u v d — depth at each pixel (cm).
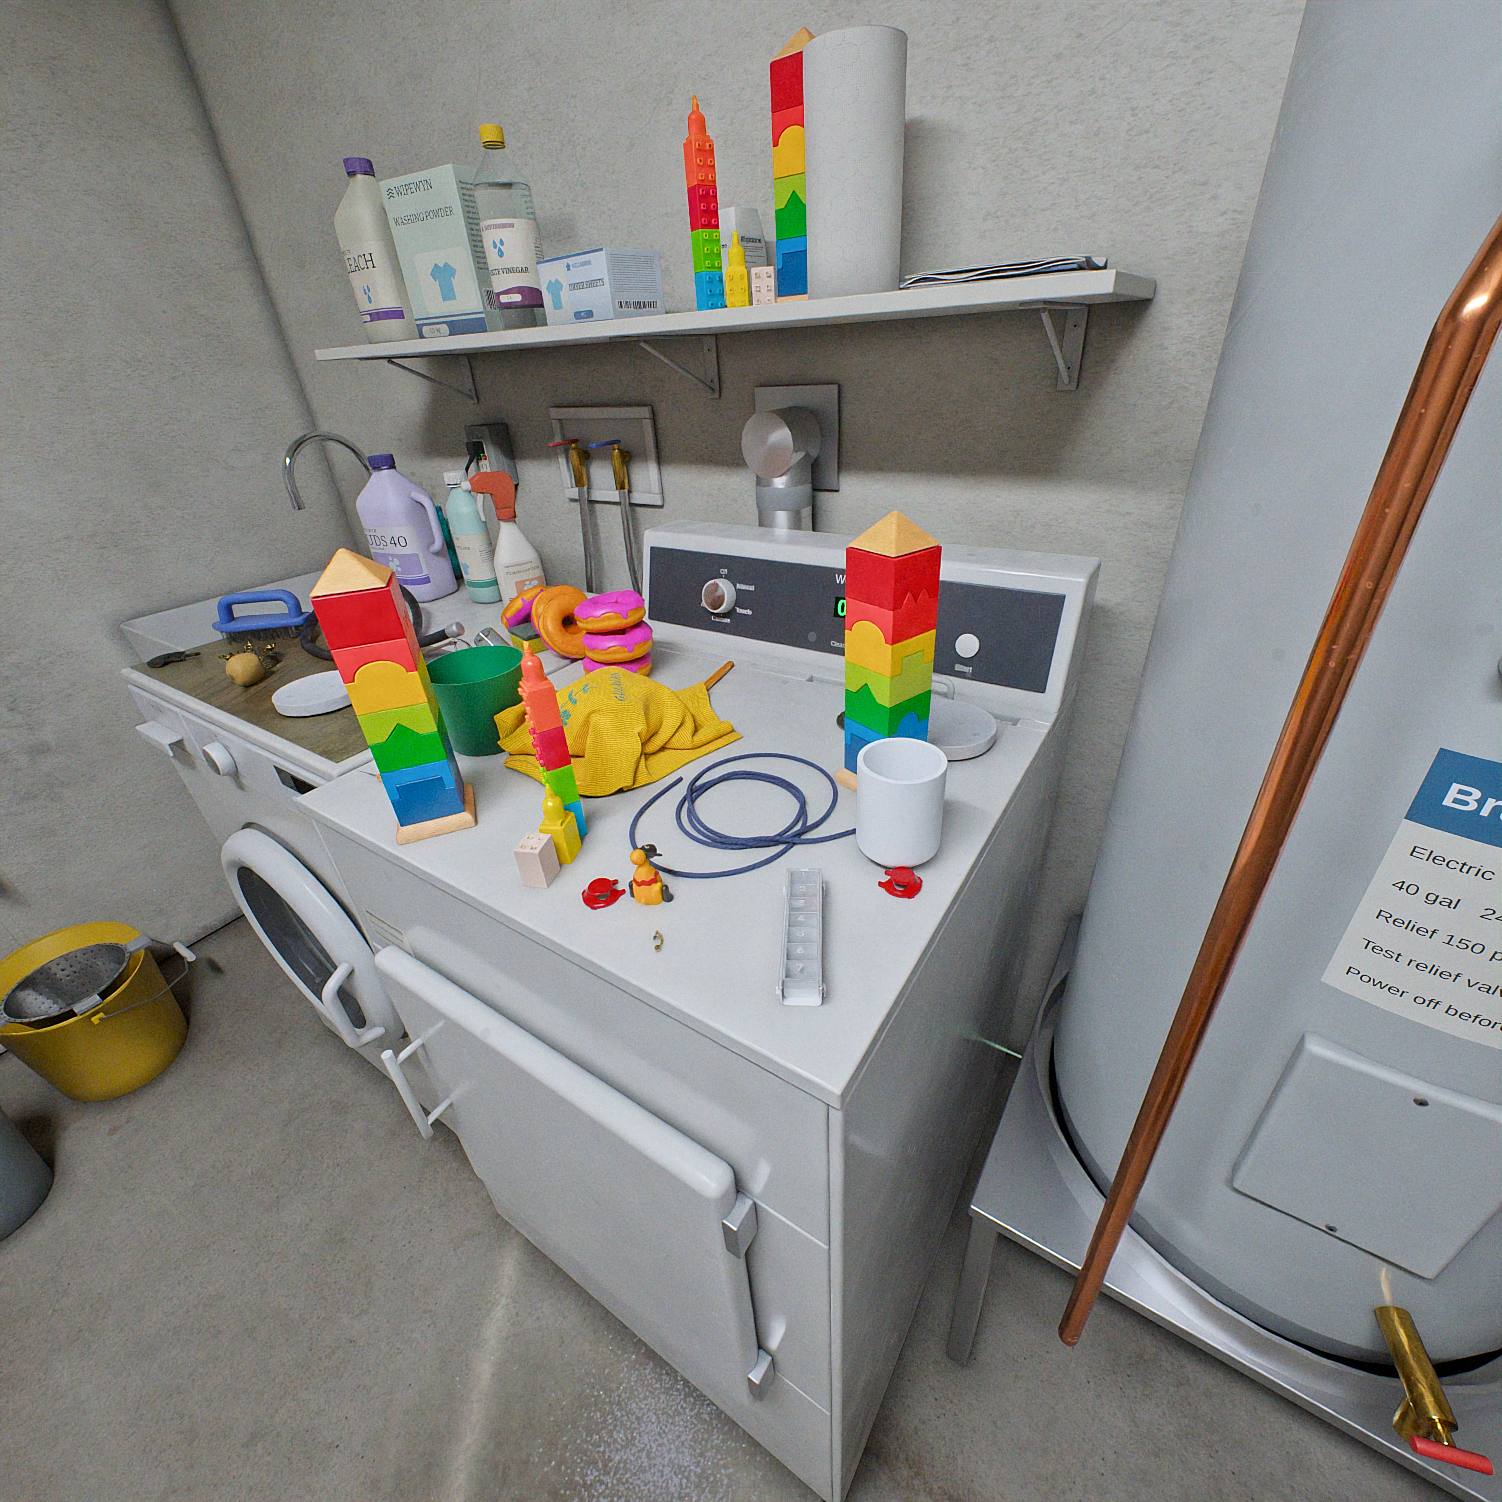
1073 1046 82.5
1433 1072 48.1
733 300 84.3
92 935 160.7
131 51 140.6
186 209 152.9
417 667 62.2
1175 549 59.9
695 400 117.3
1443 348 28.5
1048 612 81.6
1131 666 98.2
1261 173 70.0
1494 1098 46.9
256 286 166.4
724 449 118.6
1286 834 40.4
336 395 172.2
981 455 96.5
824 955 52.7
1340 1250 59.2
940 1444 95.0
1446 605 38.3
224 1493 94.7
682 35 93.2
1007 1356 102.8
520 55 106.8
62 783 158.1
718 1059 50.5
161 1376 106.2
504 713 79.8
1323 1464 91.4
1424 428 29.7
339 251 148.4
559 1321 109.6
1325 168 40.0
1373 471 39.6
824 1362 66.7
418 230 109.6
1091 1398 98.3
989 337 89.5
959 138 82.0
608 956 53.8
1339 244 39.4
